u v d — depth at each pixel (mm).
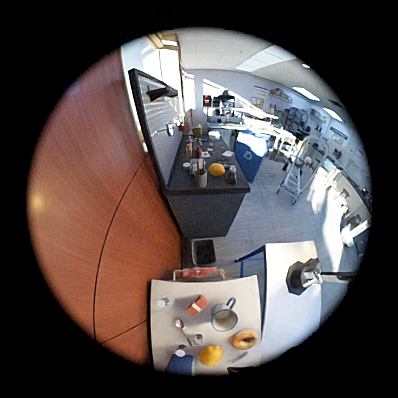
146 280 325
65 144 73
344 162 1045
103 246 175
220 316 229
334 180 1530
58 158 66
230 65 1376
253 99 2520
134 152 319
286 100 2040
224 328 162
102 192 188
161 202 609
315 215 1272
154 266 422
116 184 240
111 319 100
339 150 1114
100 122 141
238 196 592
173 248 783
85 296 76
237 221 1363
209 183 576
